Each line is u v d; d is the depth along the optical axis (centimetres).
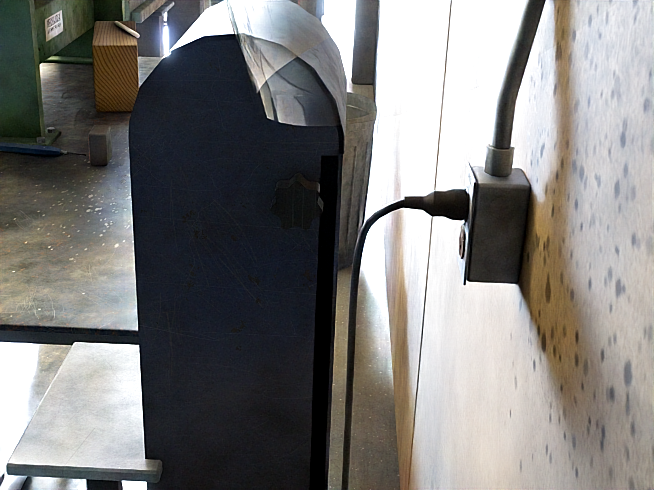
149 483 76.5
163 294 69.5
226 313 70.0
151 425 74.2
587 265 65.0
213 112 63.8
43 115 171.0
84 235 133.1
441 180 162.2
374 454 236.4
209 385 72.6
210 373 72.1
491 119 110.2
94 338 113.6
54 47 197.7
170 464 75.7
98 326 109.0
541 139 82.0
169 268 68.6
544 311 77.7
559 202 74.2
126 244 130.8
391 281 296.6
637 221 54.5
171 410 73.6
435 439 153.4
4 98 167.6
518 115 93.3
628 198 56.4
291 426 73.9
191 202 66.5
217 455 75.2
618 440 56.2
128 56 187.5
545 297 77.6
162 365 71.9
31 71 165.5
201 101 63.5
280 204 63.3
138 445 77.2
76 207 142.8
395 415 250.6
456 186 140.8
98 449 76.5
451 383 136.2
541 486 75.9
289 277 68.6
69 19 207.4
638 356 53.2
